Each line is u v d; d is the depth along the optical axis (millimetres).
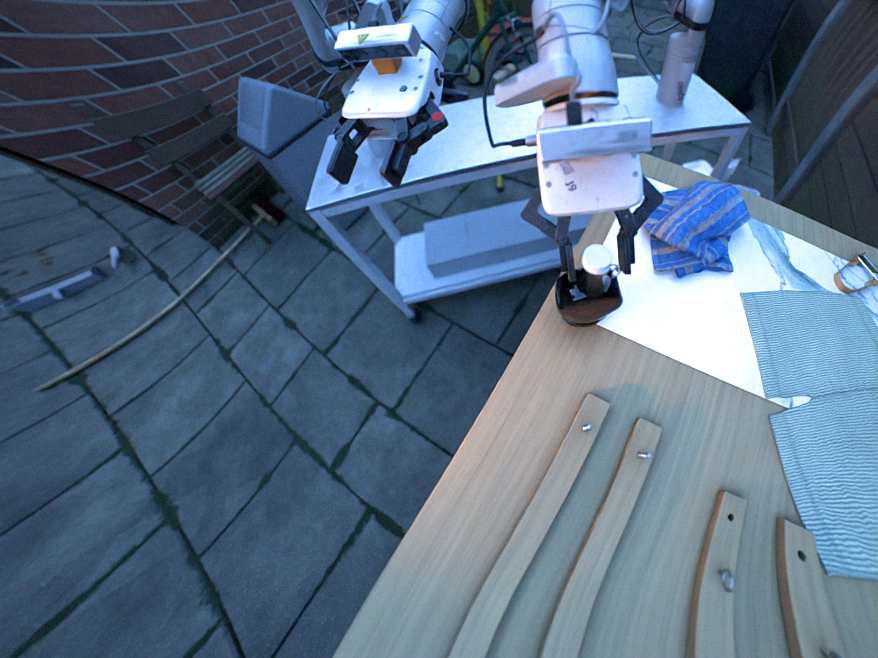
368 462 994
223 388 1128
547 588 249
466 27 2807
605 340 404
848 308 398
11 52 964
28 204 1922
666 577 248
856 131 904
